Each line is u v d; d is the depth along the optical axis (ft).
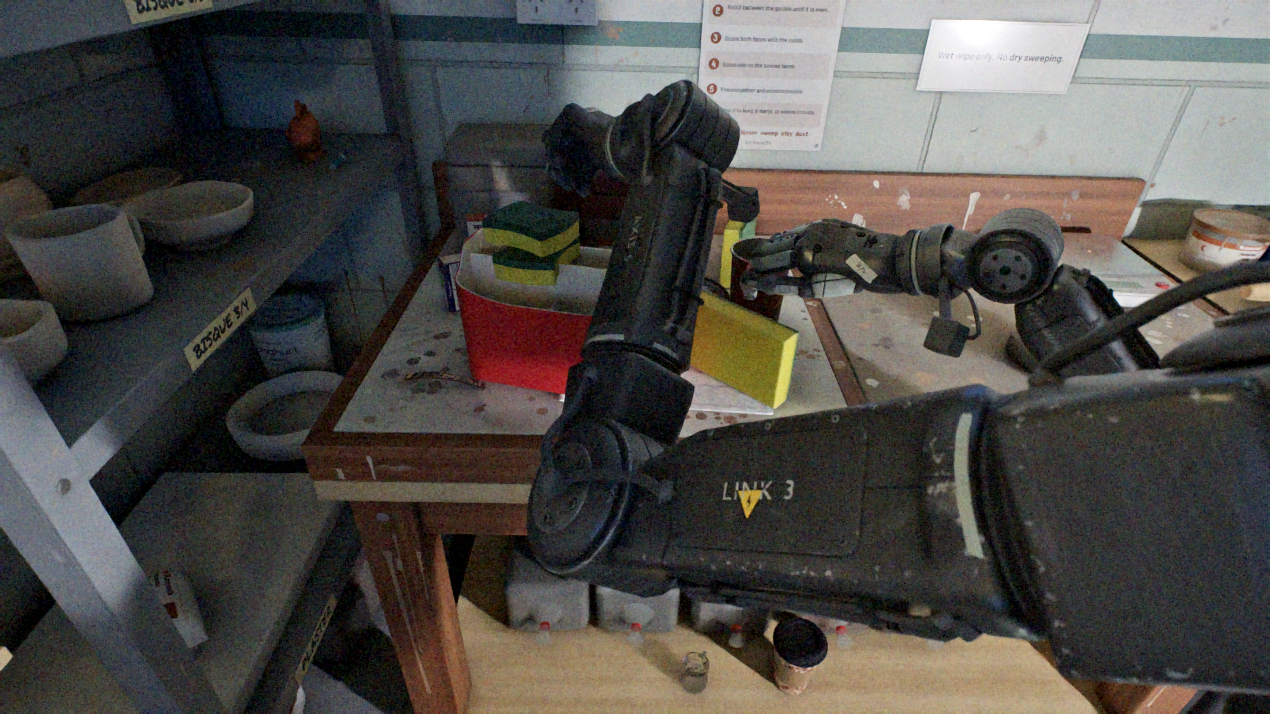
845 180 3.678
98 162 2.856
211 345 1.906
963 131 3.603
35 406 1.341
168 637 1.741
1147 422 0.562
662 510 1.083
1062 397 0.641
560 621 3.754
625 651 3.735
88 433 1.486
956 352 1.695
